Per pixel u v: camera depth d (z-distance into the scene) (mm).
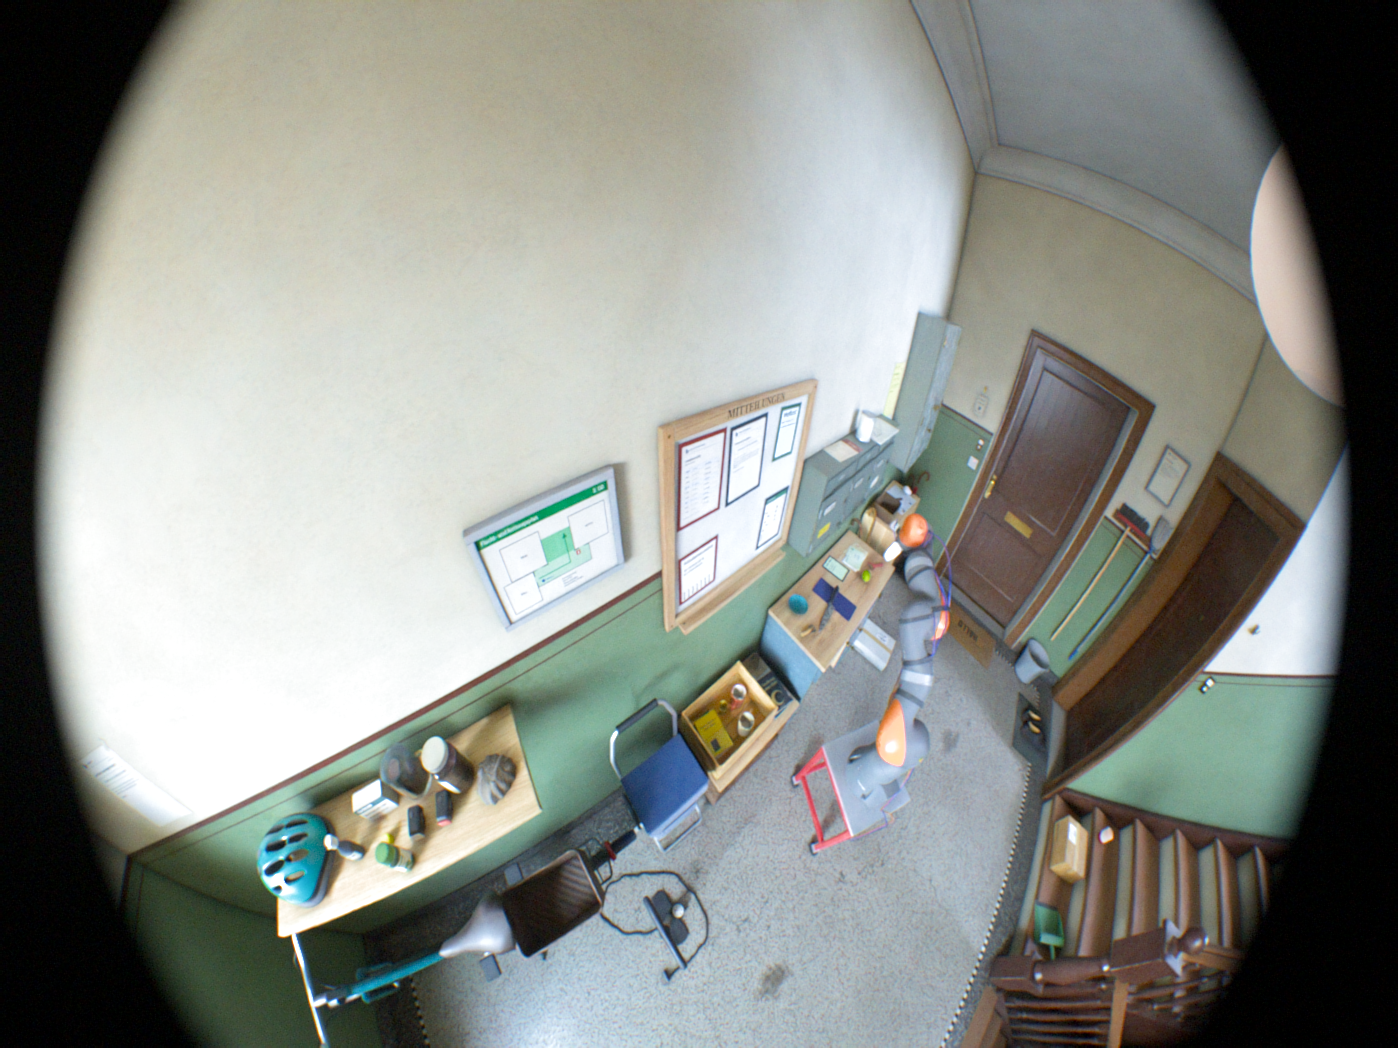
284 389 213
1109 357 1023
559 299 451
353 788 452
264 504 225
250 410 180
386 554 404
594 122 344
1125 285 781
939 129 894
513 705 751
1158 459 818
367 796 414
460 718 641
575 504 624
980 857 1099
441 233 295
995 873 997
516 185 329
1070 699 1523
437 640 530
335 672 376
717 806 1572
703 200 517
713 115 437
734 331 719
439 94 205
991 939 748
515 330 427
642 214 466
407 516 413
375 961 565
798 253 731
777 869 1311
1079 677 1451
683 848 1403
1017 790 1297
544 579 646
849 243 843
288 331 195
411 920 815
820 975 896
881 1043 584
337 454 299
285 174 119
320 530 306
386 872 362
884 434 1444
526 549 587
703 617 1094
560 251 416
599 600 811
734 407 797
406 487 397
